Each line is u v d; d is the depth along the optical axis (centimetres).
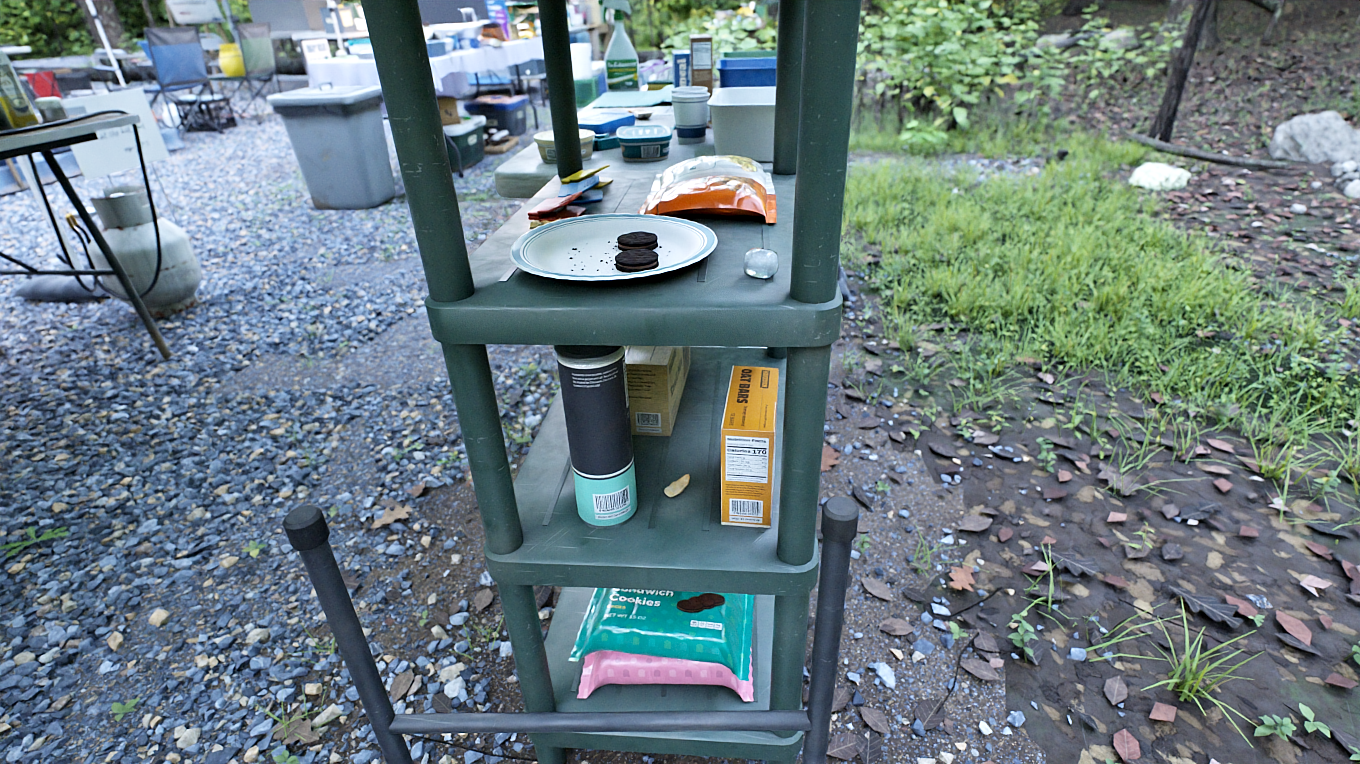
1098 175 393.2
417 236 61.3
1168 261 269.9
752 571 76.4
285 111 361.3
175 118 673.2
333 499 160.1
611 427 76.0
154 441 183.3
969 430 177.8
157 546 147.6
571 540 81.2
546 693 93.2
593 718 66.3
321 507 157.6
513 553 79.5
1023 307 239.4
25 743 108.9
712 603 99.1
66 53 2813.8
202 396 205.1
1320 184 364.4
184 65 596.9
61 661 121.8
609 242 77.0
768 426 76.1
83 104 278.3
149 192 224.4
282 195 427.9
